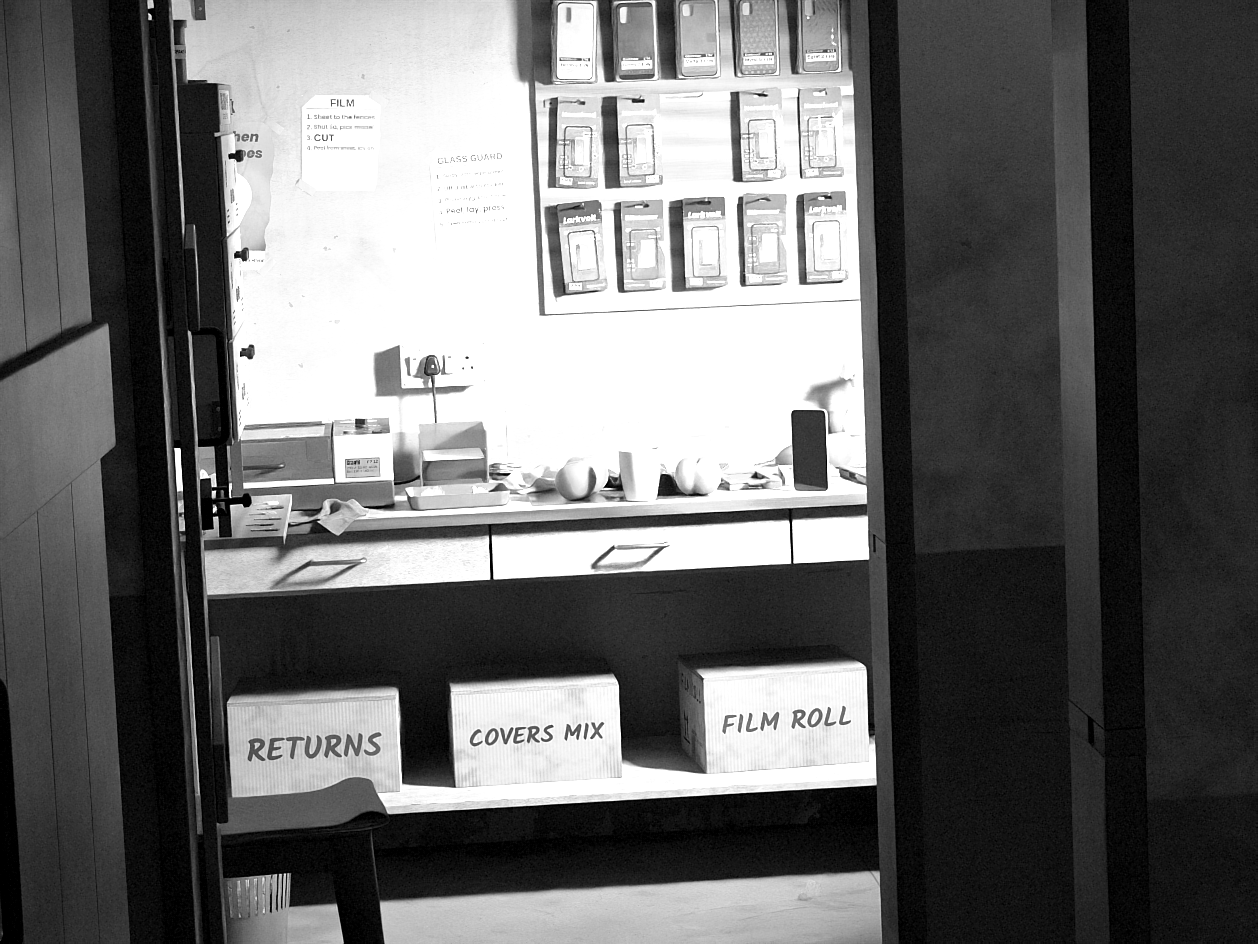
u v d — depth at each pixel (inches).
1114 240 103.08
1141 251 103.35
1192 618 104.89
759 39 267.55
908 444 148.51
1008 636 150.11
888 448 148.46
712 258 268.65
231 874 201.33
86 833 94.40
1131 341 103.51
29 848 84.35
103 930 96.96
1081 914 110.02
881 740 153.40
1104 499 104.04
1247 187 103.39
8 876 71.91
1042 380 148.83
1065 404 108.30
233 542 220.88
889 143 146.83
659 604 273.75
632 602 273.54
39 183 91.11
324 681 262.15
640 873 261.75
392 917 251.08
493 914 250.65
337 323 268.79
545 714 256.38
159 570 146.40
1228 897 106.08
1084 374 105.15
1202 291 103.66
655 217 268.60
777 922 244.64
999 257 148.00
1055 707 150.68
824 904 249.41
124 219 144.45
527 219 269.06
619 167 267.94
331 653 271.97
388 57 266.59
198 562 152.34
